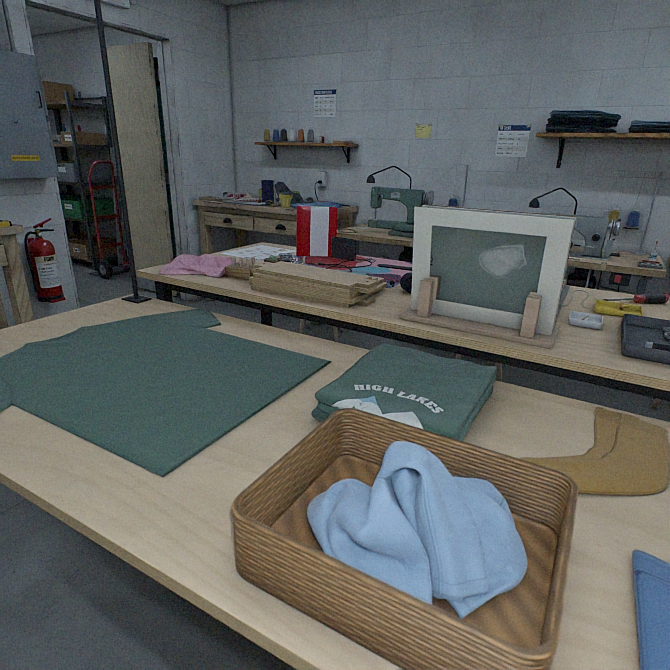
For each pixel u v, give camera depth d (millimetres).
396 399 893
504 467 660
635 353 1042
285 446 832
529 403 1005
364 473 756
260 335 1330
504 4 3003
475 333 1163
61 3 2863
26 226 2949
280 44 3837
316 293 1372
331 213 1910
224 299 1557
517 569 564
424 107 3434
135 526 647
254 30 3913
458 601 523
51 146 2860
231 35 4033
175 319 1421
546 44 2958
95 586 1494
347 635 500
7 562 1570
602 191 3049
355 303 1360
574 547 634
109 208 5326
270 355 1191
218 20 3919
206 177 4155
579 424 930
